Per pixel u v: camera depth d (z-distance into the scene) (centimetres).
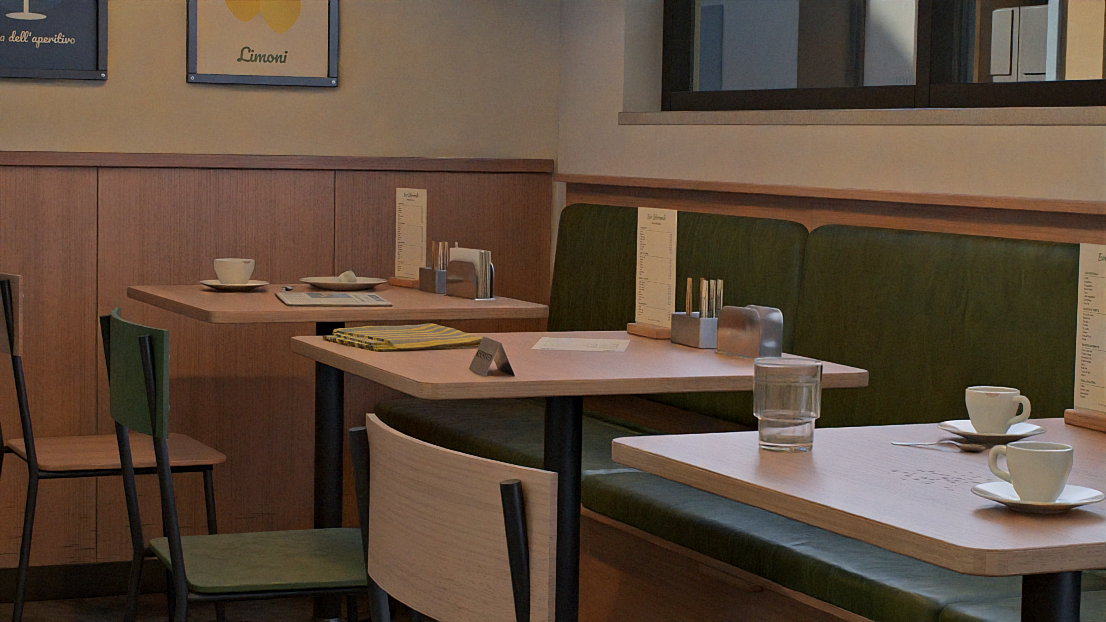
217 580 304.8
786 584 333.9
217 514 512.4
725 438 241.5
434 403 505.9
